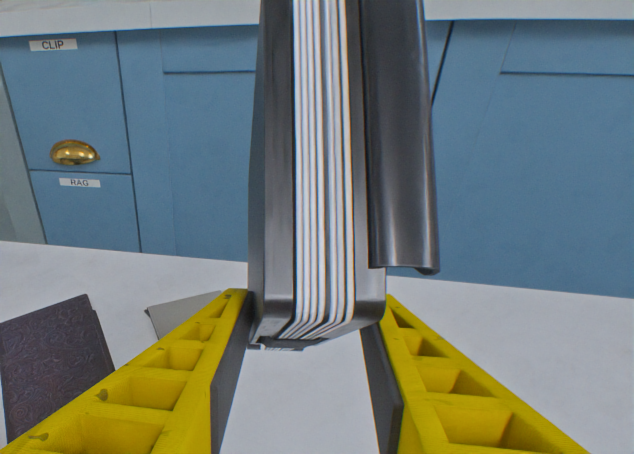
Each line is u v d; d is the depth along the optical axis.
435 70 0.668
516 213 0.762
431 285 0.479
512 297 0.453
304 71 0.072
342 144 0.070
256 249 0.092
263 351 0.448
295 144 0.071
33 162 0.996
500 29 0.612
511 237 0.790
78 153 0.924
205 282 0.526
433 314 0.452
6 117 0.946
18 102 0.916
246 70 0.752
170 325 0.478
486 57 0.638
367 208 0.067
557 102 0.648
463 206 0.784
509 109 0.674
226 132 0.835
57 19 0.756
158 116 0.847
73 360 0.437
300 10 0.073
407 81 0.067
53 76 0.860
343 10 0.072
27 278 0.572
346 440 0.374
